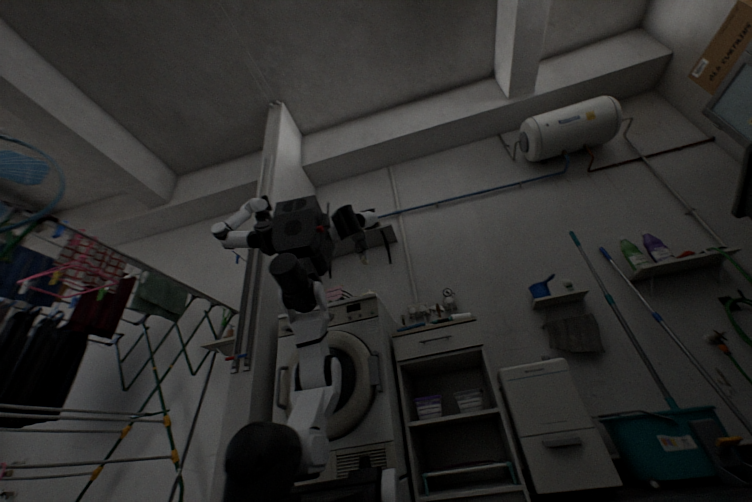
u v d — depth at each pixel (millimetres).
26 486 2282
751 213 1153
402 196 2809
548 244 2227
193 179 3261
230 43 2411
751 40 1561
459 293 2206
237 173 3116
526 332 1962
